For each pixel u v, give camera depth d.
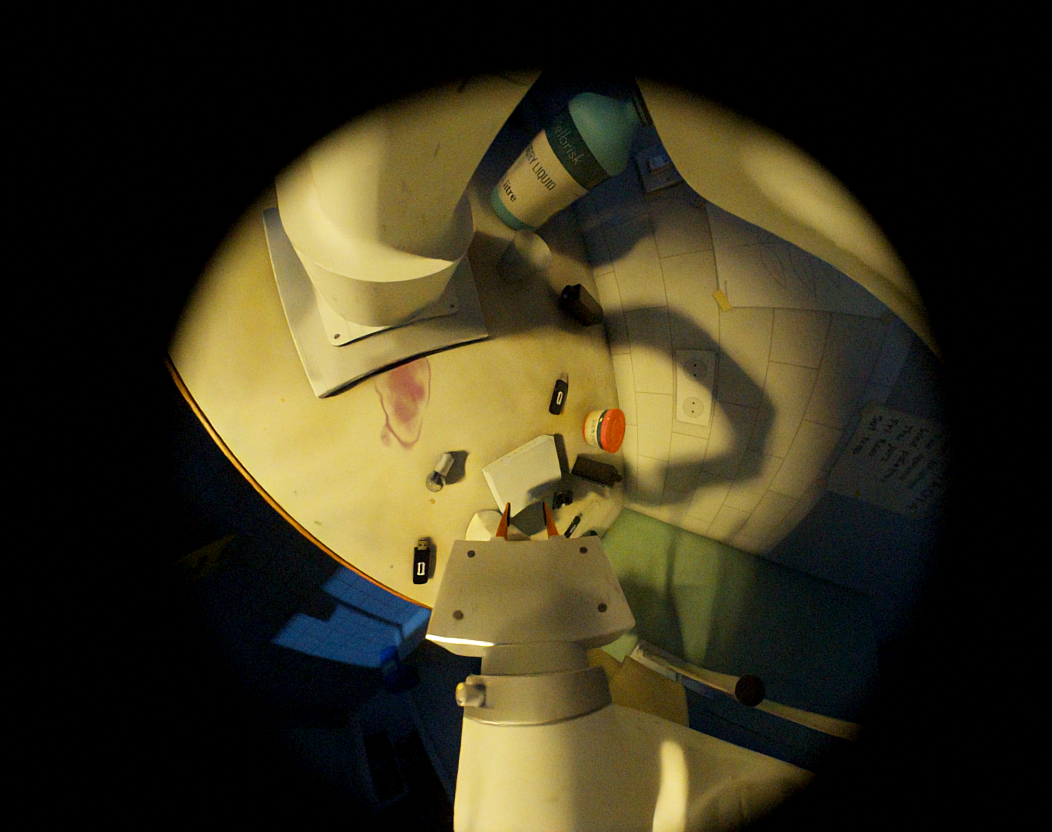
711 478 0.390
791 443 0.192
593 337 0.321
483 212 0.091
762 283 0.096
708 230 0.090
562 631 0.074
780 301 0.092
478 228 0.101
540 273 0.188
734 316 0.163
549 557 0.121
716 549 0.449
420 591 0.186
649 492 0.588
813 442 0.152
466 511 0.225
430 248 0.051
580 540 0.137
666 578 0.453
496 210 0.094
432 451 0.176
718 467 0.359
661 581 0.452
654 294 0.231
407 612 0.873
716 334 0.207
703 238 0.105
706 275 0.148
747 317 0.148
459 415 0.189
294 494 0.068
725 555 0.419
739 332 0.174
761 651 0.168
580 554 0.125
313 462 0.081
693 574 0.426
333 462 0.096
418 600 0.184
